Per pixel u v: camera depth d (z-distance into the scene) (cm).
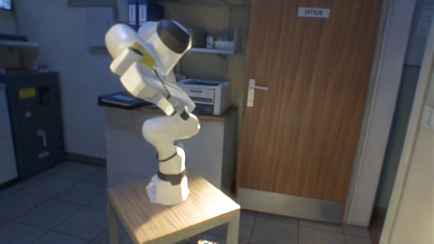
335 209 214.9
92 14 244.3
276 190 219.7
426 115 99.1
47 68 265.0
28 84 242.6
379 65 188.2
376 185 208.5
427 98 101.6
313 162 209.0
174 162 119.7
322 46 188.6
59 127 282.8
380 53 186.8
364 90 190.7
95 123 280.2
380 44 186.2
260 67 199.0
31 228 189.4
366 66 186.9
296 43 191.0
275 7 187.9
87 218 205.0
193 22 232.6
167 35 71.7
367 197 212.2
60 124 283.7
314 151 206.9
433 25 101.1
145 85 54.3
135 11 210.0
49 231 187.6
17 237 181.1
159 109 211.4
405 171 110.9
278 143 210.2
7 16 268.4
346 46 186.1
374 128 199.5
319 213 217.9
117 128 222.7
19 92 235.4
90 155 291.1
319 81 194.4
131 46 64.2
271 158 214.1
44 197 226.7
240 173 221.6
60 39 267.7
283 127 206.6
